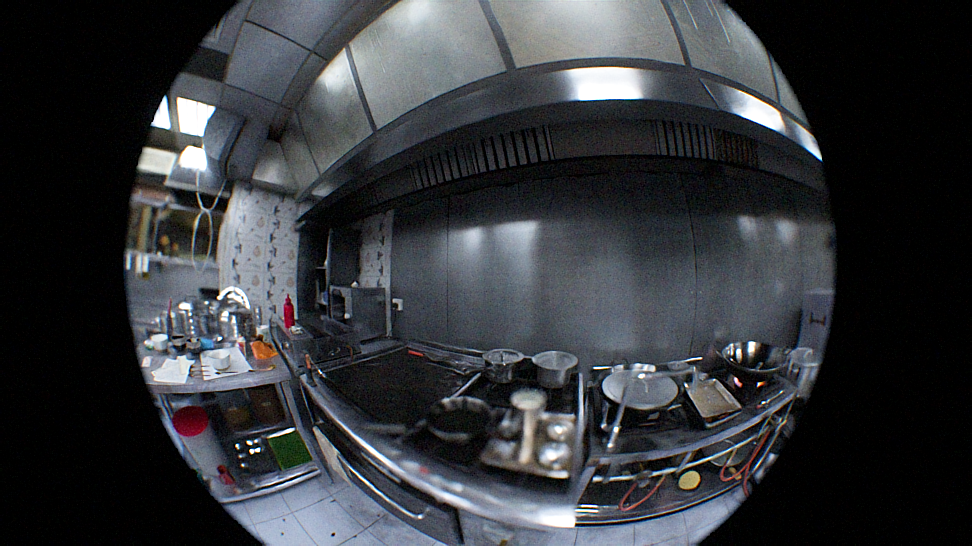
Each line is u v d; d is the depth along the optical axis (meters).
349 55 0.531
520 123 0.591
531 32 0.388
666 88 0.298
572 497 0.203
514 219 1.195
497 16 0.365
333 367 0.867
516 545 0.182
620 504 0.243
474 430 0.479
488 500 0.232
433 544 0.271
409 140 0.714
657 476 0.366
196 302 0.374
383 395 0.669
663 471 0.245
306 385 0.573
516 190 1.202
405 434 0.456
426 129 0.679
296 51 0.364
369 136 0.843
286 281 1.375
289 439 0.575
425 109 0.697
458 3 0.337
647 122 0.688
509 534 0.206
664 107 0.340
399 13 0.374
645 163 0.787
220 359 0.288
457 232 1.359
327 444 0.450
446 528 0.253
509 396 0.776
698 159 0.585
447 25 0.420
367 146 0.871
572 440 0.382
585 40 0.348
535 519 0.163
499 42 0.445
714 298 0.623
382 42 0.488
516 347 1.131
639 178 0.879
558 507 0.184
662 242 0.816
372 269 1.744
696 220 0.708
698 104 0.247
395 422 0.510
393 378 0.836
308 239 1.588
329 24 0.312
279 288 1.297
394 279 1.593
